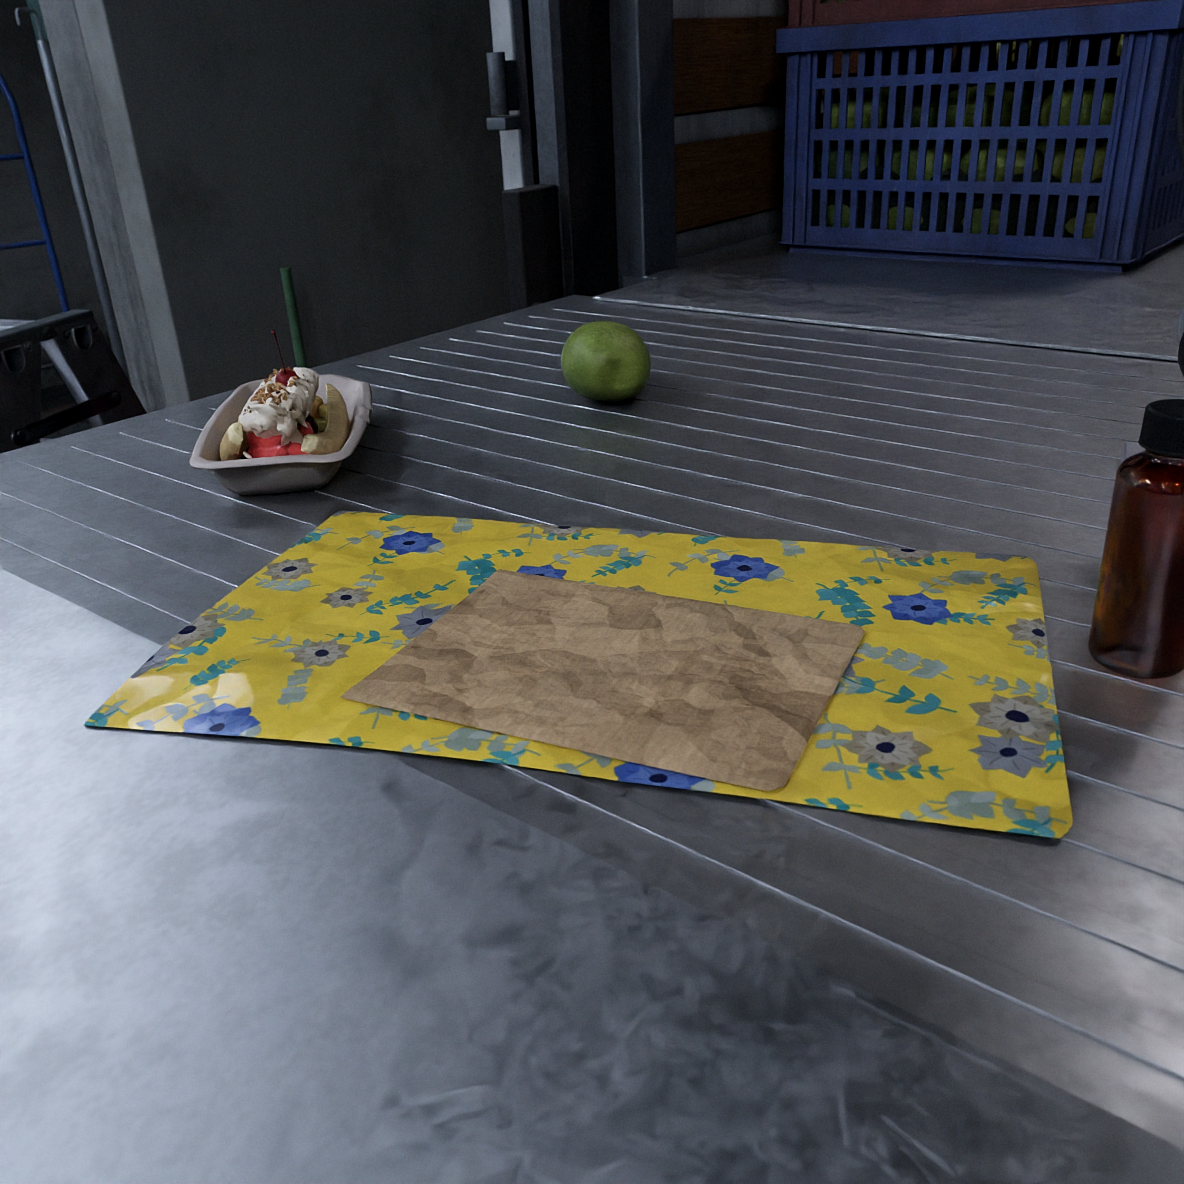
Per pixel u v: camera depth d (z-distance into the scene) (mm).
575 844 441
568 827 451
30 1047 397
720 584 644
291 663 583
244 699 556
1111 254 1409
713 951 388
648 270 1569
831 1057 348
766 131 1775
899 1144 322
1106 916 390
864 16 1495
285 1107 361
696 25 1575
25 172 4172
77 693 586
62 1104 375
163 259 2250
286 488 818
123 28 2087
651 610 615
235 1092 369
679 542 701
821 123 1619
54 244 4311
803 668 549
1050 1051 342
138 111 2143
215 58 2236
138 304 2355
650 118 1493
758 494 778
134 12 2096
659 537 710
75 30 2135
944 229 1547
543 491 803
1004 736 490
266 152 2370
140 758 530
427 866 442
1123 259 1402
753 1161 324
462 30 2697
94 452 937
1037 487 759
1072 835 430
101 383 1710
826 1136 327
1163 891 402
